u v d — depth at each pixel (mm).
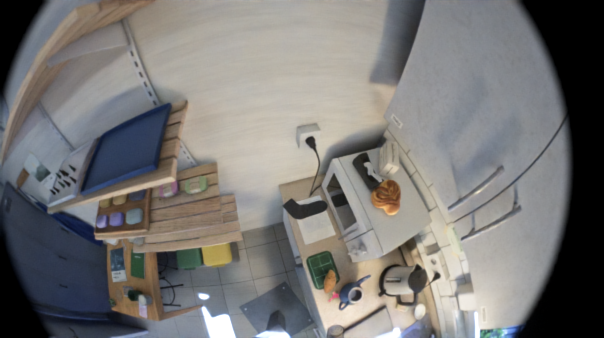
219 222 487
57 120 185
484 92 131
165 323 945
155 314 567
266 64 396
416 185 657
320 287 639
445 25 146
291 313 1161
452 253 418
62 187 204
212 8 236
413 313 476
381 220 561
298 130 615
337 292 621
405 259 674
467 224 209
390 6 275
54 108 152
